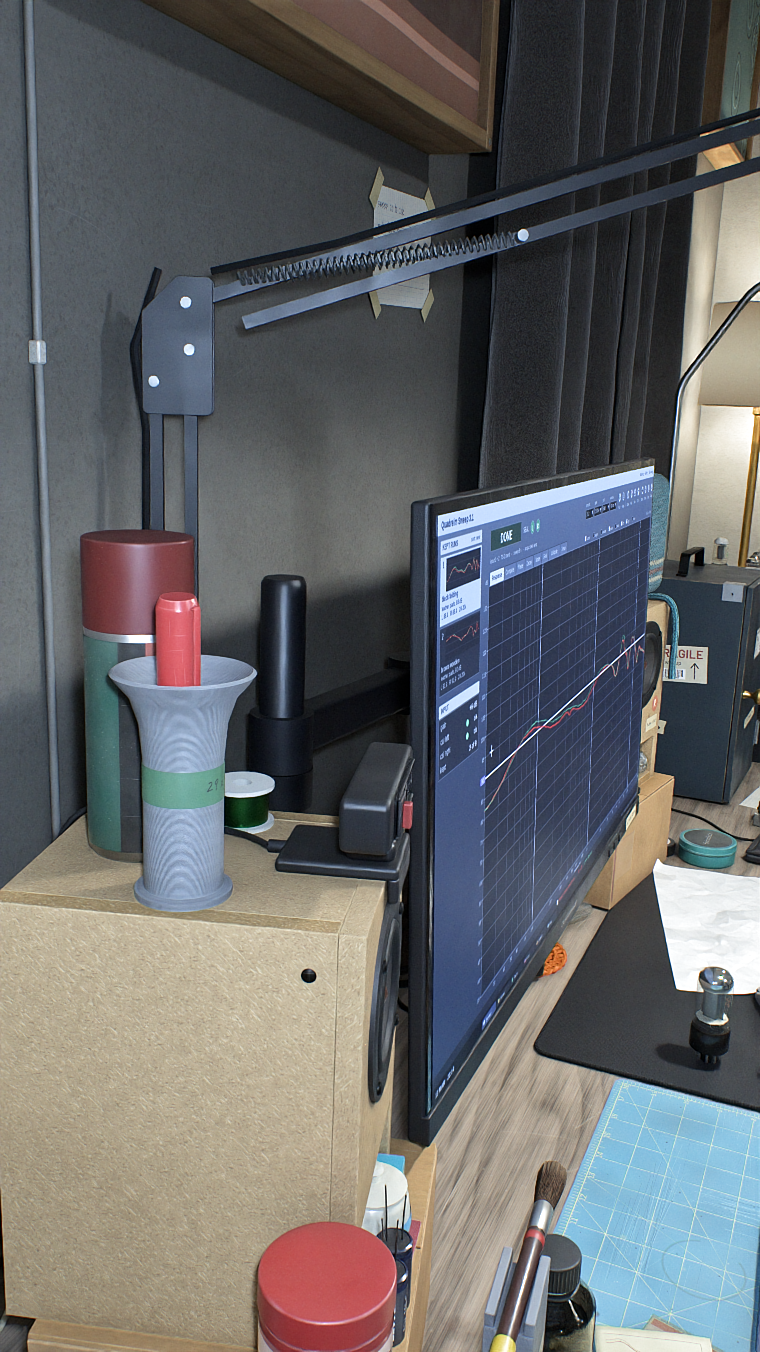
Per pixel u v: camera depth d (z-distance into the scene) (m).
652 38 1.736
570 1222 0.771
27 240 0.660
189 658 0.473
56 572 0.721
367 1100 0.522
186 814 0.488
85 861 0.542
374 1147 0.567
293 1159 0.507
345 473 1.091
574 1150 0.850
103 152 0.711
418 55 0.980
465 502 0.623
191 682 0.477
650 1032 1.006
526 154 1.329
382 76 0.898
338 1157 0.504
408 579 1.277
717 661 1.553
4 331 0.652
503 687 0.718
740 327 2.712
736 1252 0.750
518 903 0.796
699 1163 0.836
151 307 0.719
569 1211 0.782
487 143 1.130
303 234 0.957
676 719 1.593
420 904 0.627
